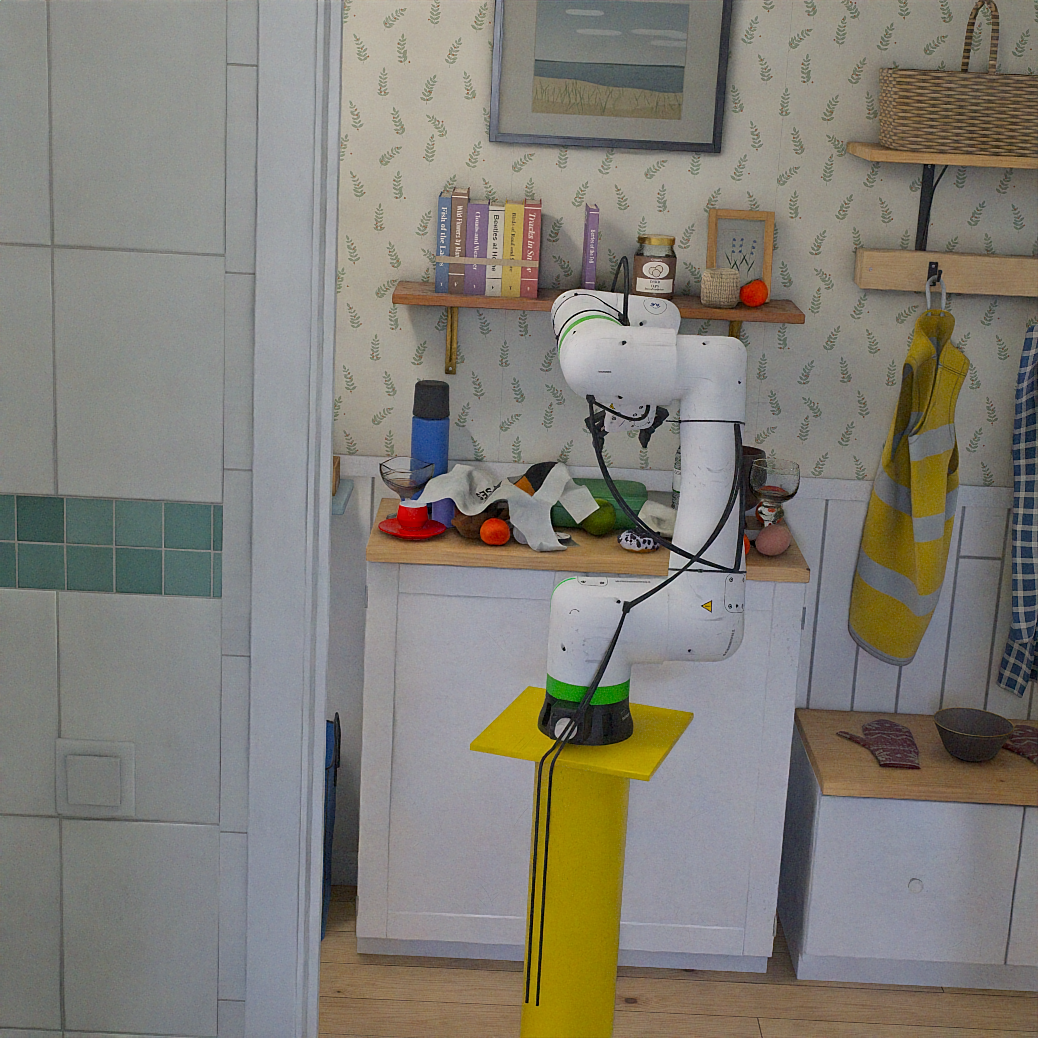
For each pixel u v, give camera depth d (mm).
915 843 3633
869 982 3776
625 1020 3585
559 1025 3061
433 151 3687
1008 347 3779
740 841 3662
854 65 3639
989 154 3440
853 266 3739
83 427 1861
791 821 3937
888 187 3699
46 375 1848
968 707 3979
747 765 3621
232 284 1833
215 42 1764
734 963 3789
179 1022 2031
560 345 3034
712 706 3590
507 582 3523
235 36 1772
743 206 3710
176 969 2014
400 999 3620
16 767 1955
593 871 2992
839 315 3765
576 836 2973
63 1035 2038
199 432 1861
